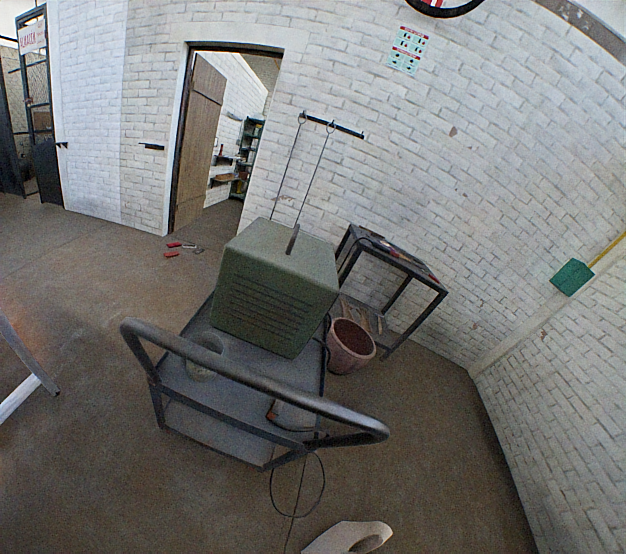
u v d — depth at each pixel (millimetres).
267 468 772
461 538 694
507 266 1218
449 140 953
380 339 1667
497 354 1609
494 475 1007
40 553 466
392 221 1530
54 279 1577
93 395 1034
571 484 566
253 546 695
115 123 1691
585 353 745
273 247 629
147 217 2362
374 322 1835
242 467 959
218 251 2465
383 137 1163
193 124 1804
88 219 2522
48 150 2086
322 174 1526
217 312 730
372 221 1605
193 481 866
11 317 1199
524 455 975
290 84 1142
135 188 2156
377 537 599
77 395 1005
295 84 1133
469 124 821
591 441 552
